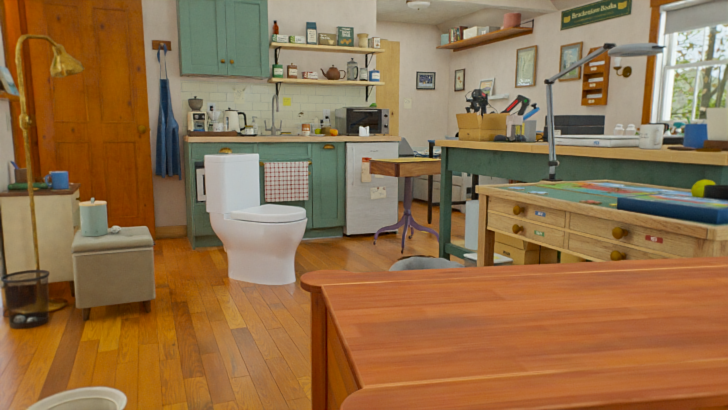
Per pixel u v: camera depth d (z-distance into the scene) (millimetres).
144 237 2898
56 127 4306
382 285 809
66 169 4373
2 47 3390
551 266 924
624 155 2263
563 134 2921
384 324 650
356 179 4809
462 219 5895
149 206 4664
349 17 5222
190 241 4616
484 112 5409
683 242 1313
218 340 2564
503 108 7065
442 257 3757
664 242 1360
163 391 2079
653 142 2213
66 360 2355
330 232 4901
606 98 5491
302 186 4607
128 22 4414
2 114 3278
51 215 3104
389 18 7580
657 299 753
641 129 2242
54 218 3112
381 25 7765
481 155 3293
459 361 550
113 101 4444
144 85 4522
